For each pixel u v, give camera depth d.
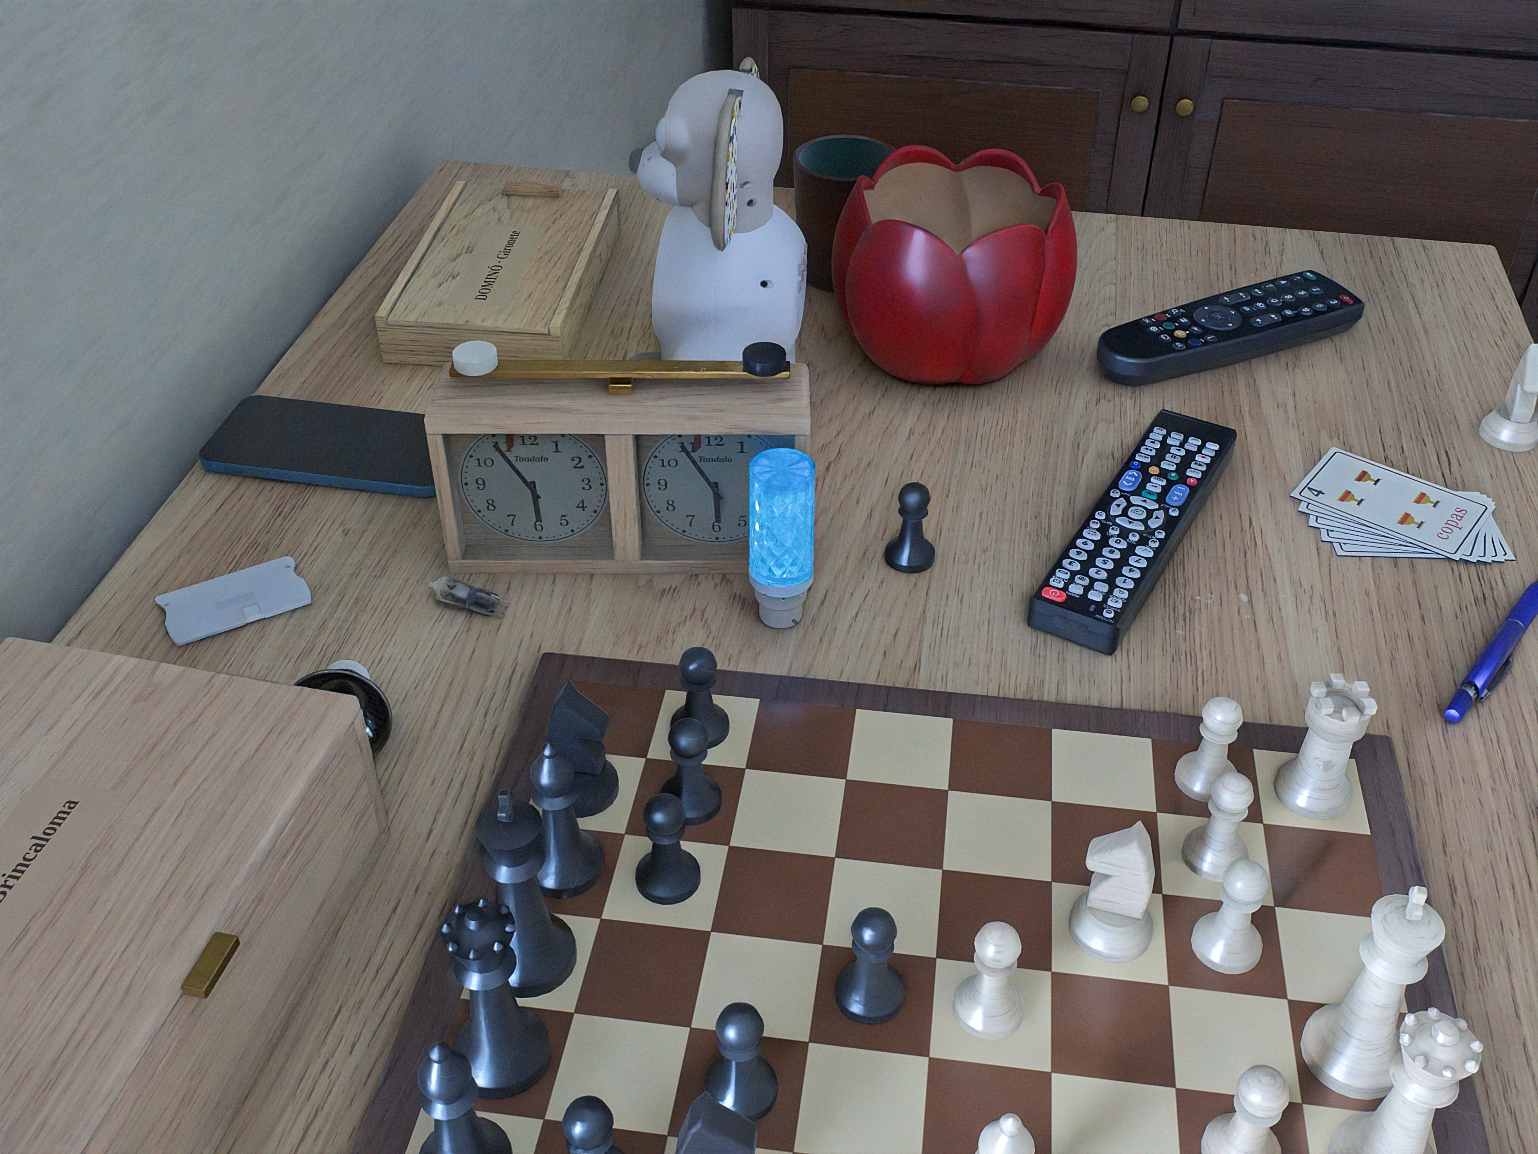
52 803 0.573
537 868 0.561
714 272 0.848
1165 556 0.802
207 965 0.521
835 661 0.762
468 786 0.696
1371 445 0.910
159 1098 0.513
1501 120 2.045
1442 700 0.742
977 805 0.667
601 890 0.630
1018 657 0.765
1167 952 0.607
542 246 1.032
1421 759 0.712
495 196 1.090
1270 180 2.151
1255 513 0.858
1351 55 2.025
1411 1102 0.502
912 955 0.605
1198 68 2.070
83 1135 0.472
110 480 0.846
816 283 1.050
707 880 0.634
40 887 0.543
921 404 0.942
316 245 1.062
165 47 0.851
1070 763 0.686
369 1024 0.599
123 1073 0.489
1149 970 0.600
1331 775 0.652
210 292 0.929
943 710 0.713
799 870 0.638
